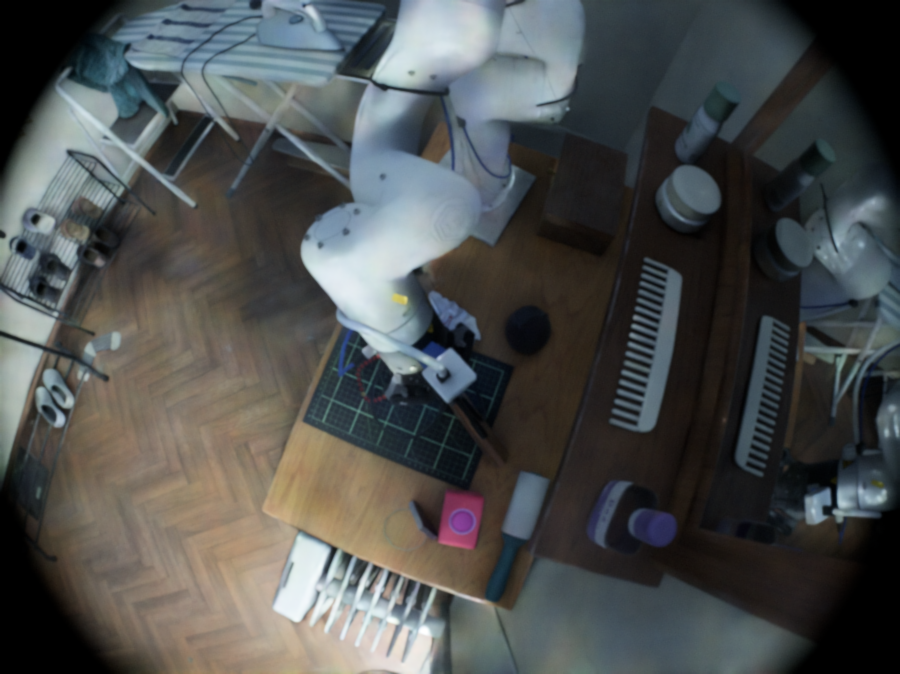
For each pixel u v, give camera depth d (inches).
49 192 53.47
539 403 28.12
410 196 12.74
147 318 66.00
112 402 62.00
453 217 13.20
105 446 59.97
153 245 69.62
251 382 63.58
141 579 54.43
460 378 15.44
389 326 15.26
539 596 23.70
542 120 21.34
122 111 54.45
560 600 20.35
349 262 12.79
